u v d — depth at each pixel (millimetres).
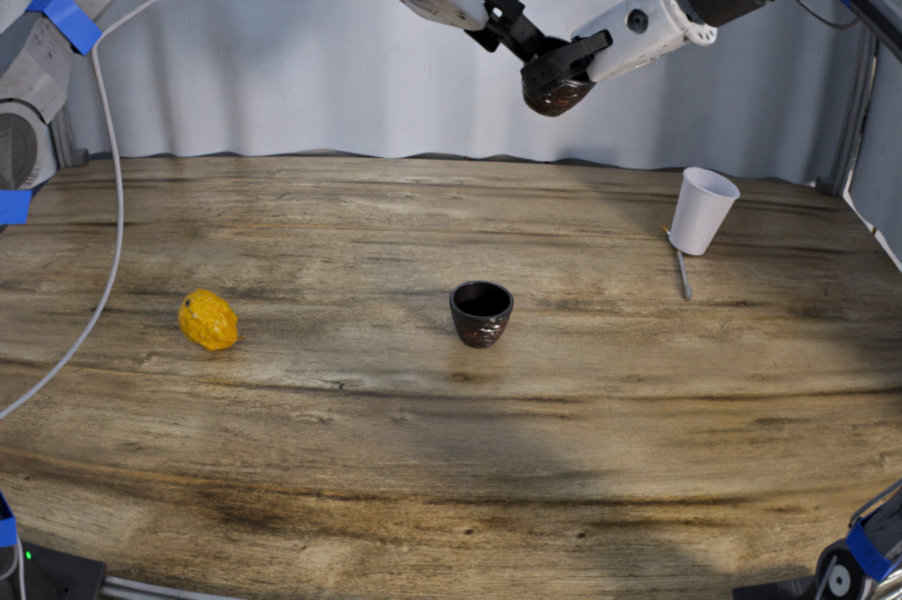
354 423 699
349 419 703
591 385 753
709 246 1002
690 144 1201
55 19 303
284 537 582
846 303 892
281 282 895
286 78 1140
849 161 1134
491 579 555
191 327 743
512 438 688
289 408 712
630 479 645
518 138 1206
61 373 734
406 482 639
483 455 669
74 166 1184
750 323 849
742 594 503
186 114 1162
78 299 852
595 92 1148
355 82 1139
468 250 969
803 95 1113
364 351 790
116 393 715
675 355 796
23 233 989
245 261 933
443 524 601
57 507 579
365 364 772
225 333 755
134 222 1016
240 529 585
